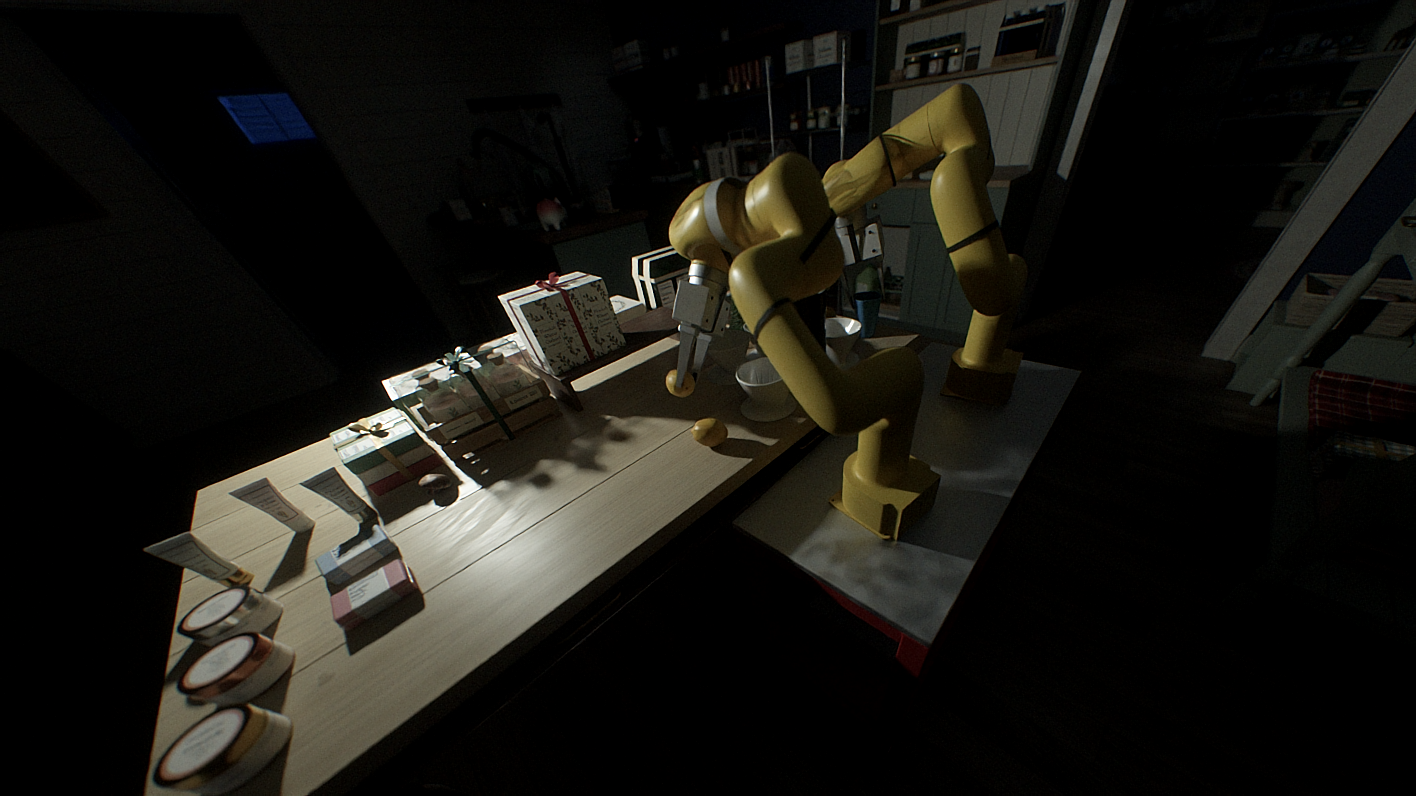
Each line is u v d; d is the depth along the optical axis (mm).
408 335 3986
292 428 2723
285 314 3026
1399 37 2856
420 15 2835
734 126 3331
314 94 2644
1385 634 943
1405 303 1502
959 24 2098
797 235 503
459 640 501
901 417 540
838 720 1071
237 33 4329
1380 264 1418
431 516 684
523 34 3242
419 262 3334
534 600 533
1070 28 1728
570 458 768
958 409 877
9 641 1388
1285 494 1214
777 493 742
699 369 785
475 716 567
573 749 1088
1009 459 743
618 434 812
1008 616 1231
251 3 2366
